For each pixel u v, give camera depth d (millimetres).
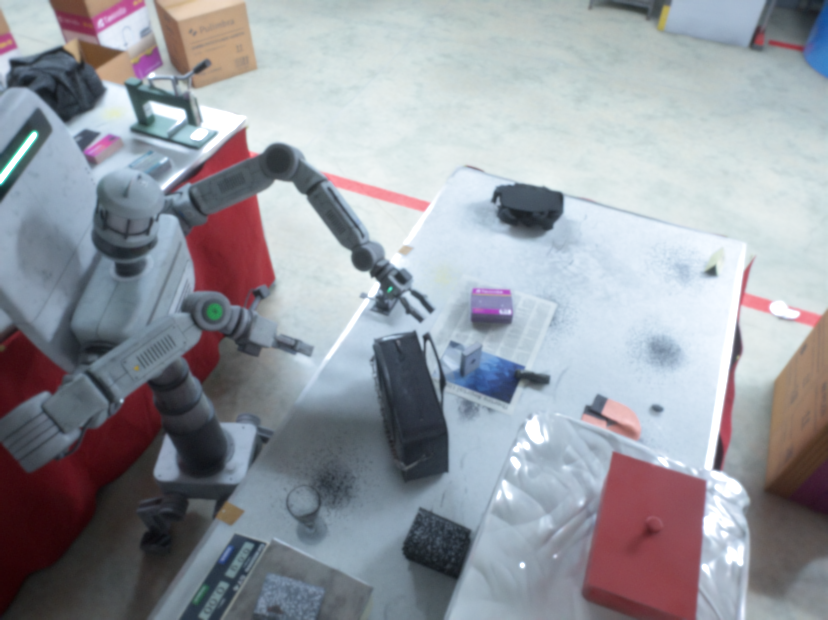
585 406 1615
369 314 1836
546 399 1637
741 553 914
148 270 1485
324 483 1485
